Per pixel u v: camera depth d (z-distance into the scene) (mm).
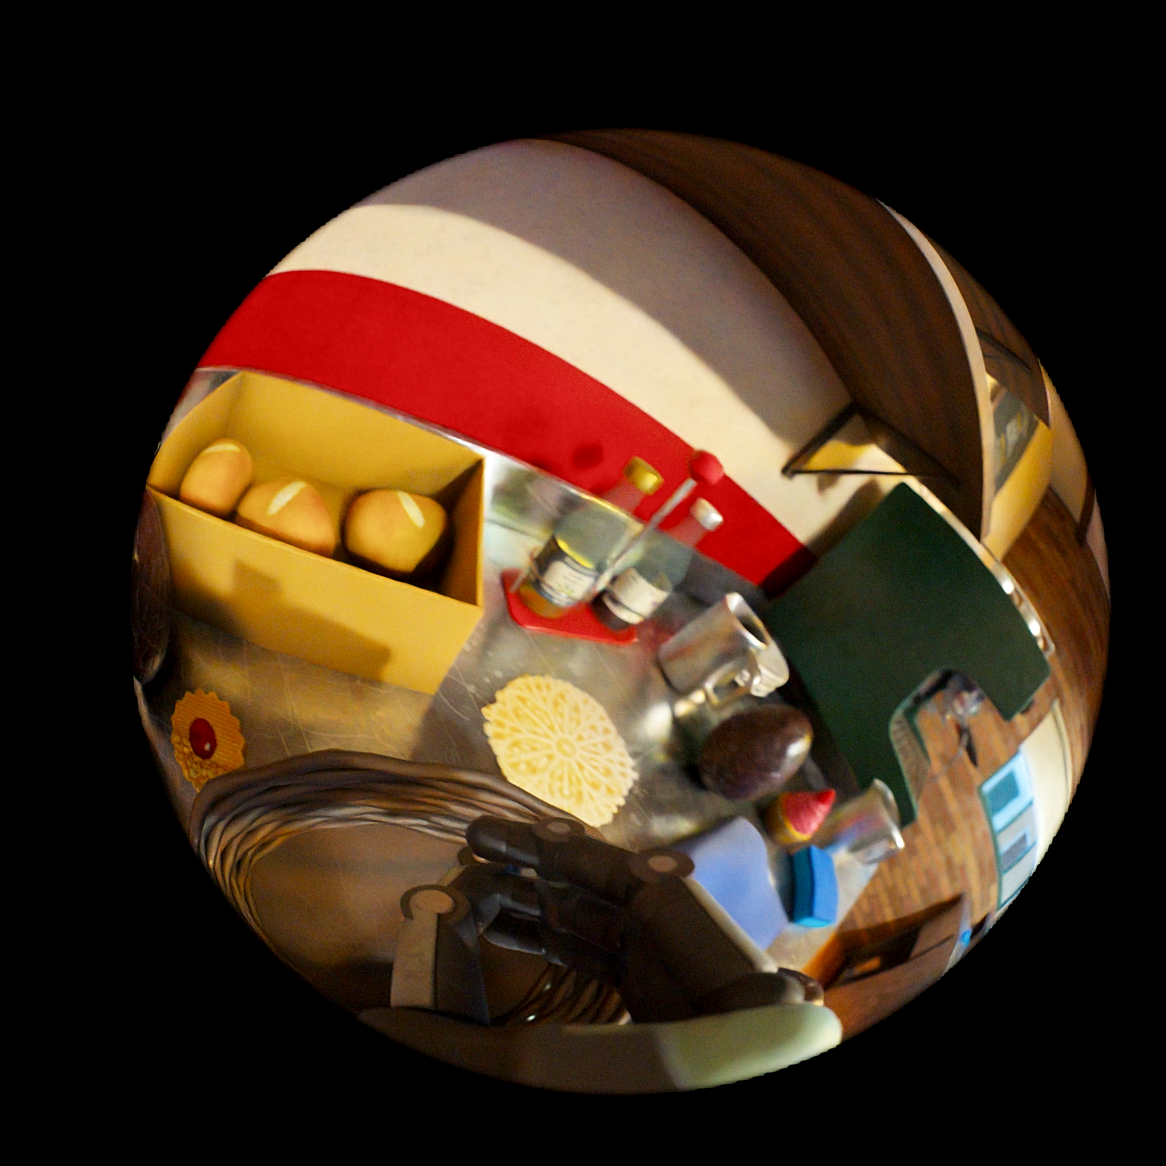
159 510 61
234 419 172
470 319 260
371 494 242
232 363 139
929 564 470
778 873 317
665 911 63
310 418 223
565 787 254
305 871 100
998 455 583
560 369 332
